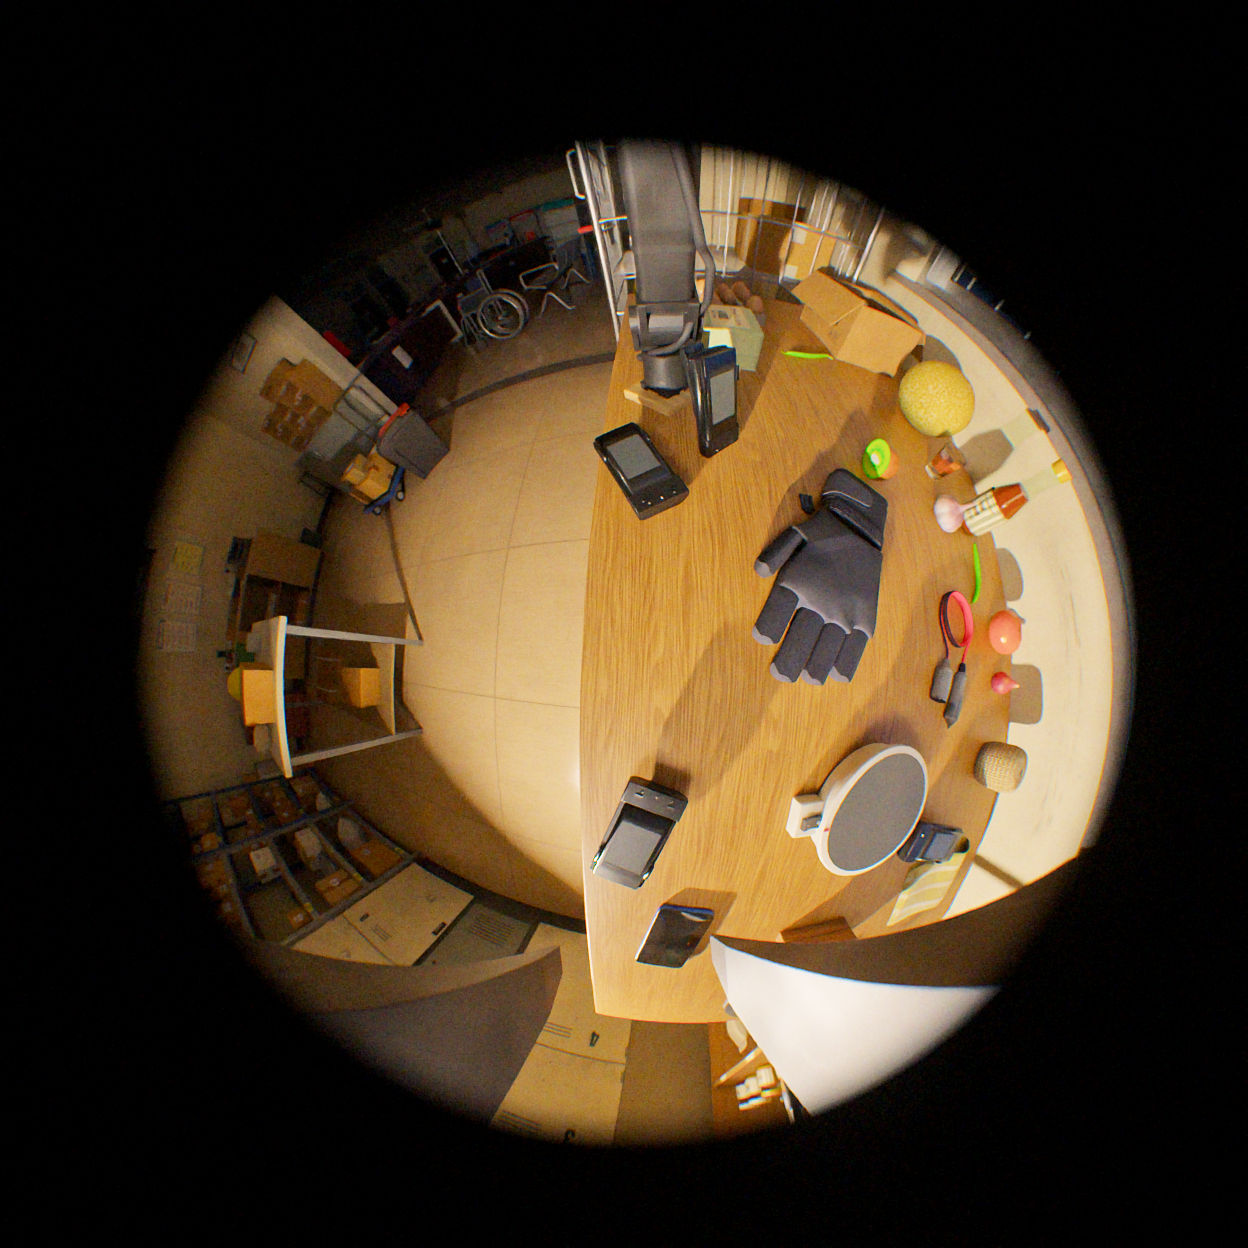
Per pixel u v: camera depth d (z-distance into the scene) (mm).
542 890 996
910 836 151
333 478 1284
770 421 233
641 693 228
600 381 1217
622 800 192
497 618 1137
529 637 1105
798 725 206
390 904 606
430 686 1172
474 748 1105
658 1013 172
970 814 140
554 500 1152
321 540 1618
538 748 1059
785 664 194
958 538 181
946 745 169
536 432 1229
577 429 1187
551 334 1407
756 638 211
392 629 1259
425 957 421
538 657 1091
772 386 237
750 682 216
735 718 215
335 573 1500
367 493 1135
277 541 959
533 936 754
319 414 698
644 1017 173
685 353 142
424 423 1013
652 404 245
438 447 1239
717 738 216
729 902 194
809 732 204
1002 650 136
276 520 1035
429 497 1318
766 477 228
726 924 190
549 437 1208
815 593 187
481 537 1198
